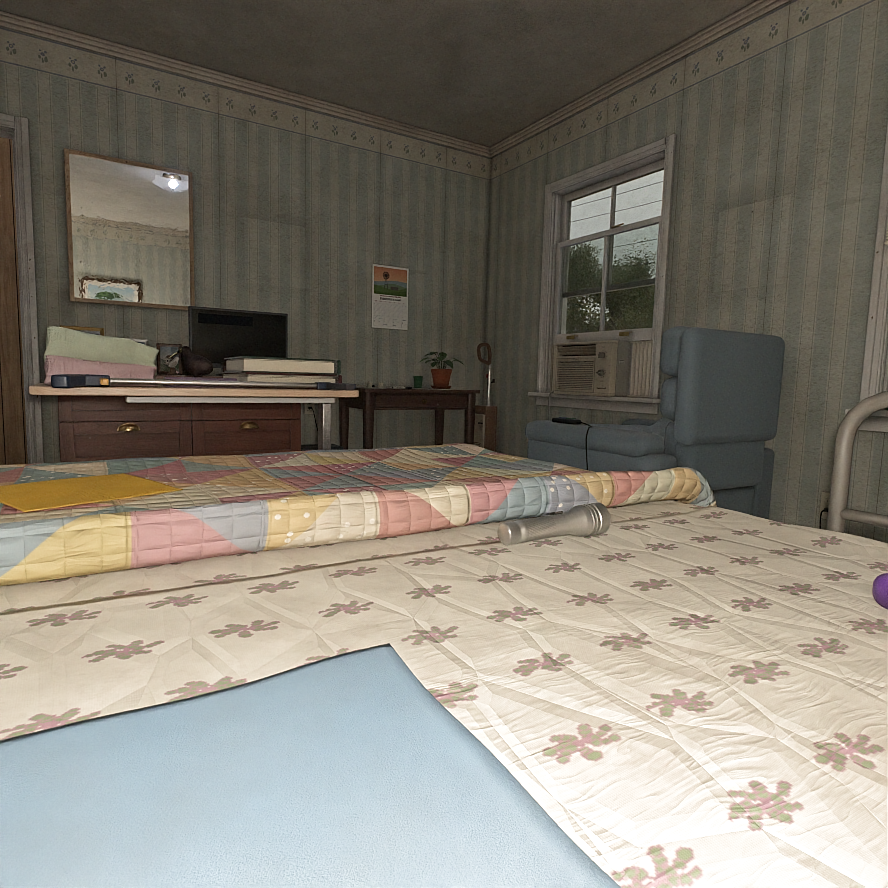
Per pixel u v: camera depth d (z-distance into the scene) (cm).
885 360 229.5
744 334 227.5
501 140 422.8
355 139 386.2
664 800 30.5
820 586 64.2
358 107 376.9
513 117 385.4
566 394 369.6
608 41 296.8
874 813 29.9
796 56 252.4
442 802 28.5
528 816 27.8
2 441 411.4
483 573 65.4
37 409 310.6
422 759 31.7
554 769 32.7
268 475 116.2
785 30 255.9
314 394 163.2
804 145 250.8
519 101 363.1
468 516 81.6
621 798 30.5
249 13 281.6
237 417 321.0
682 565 70.2
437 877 24.3
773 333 264.6
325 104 370.9
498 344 440.9
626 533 84.3
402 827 27.0
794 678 43.6
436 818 27.5
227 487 102.9
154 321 336.3
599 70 324.6
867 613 56.8
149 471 117.0
